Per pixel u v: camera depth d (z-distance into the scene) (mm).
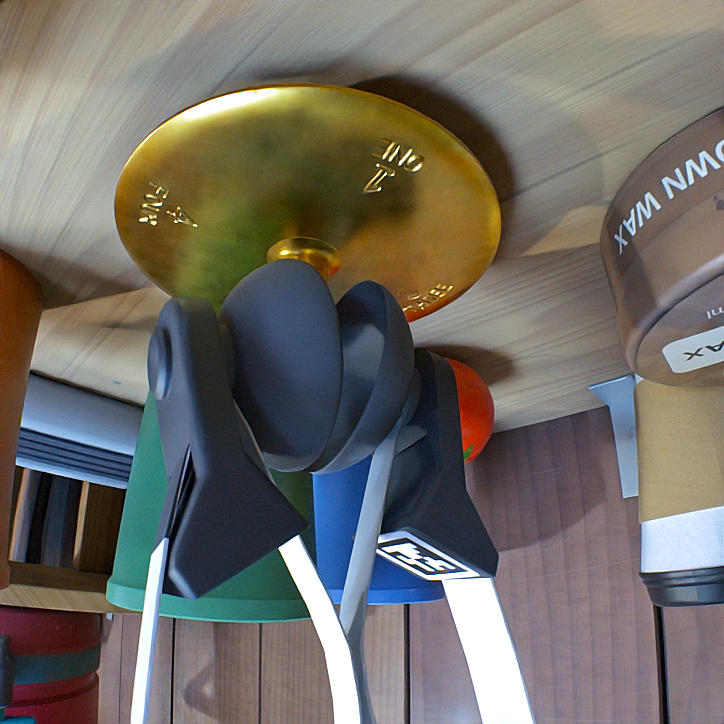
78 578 464
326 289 79
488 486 304
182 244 104
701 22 65
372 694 303
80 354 199
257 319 77
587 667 220
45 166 99
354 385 110
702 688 177
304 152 82
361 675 63
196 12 69
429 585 214
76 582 409
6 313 125
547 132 95
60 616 335
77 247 129
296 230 100
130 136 94
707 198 81
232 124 76
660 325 97
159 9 68
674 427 157
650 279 94
